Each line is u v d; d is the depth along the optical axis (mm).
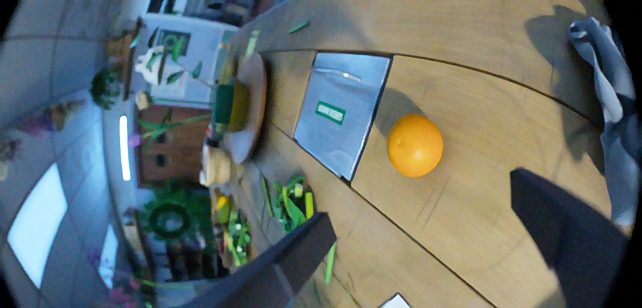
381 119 219
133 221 2876
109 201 2515
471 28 124
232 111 487
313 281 304
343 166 269
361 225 235
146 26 2034
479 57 123
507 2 84
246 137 509
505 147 111
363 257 228
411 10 176
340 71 235
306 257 58
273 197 367
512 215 101
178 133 3143
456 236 141
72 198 1229
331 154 290
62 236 868
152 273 3510
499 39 103
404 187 192
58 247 737
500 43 103
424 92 174
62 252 786
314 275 307
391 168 206
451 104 151
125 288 2378
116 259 2365
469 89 136
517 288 80
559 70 60
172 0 4546
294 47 398
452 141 152
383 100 217
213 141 1091
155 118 2807
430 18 159
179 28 2360
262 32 596
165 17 2140
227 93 510
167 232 2264
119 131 2437
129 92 2313
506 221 104
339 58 281
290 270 51
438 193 161
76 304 672
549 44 62
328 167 294
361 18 241
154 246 3551
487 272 109
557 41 53
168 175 3312
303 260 57
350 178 261
